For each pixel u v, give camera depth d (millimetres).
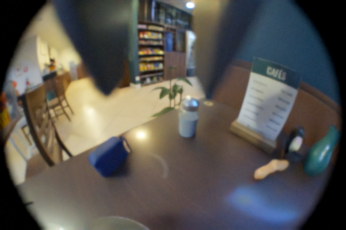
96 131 1353
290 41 278
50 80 2184
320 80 202
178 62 3670
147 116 1718
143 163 170
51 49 2681
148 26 2612
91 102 2250
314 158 81
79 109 1947
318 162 68
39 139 214
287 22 223
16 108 380
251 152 182
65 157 886
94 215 83
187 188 134
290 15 176
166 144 210
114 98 2400
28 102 160
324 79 173
